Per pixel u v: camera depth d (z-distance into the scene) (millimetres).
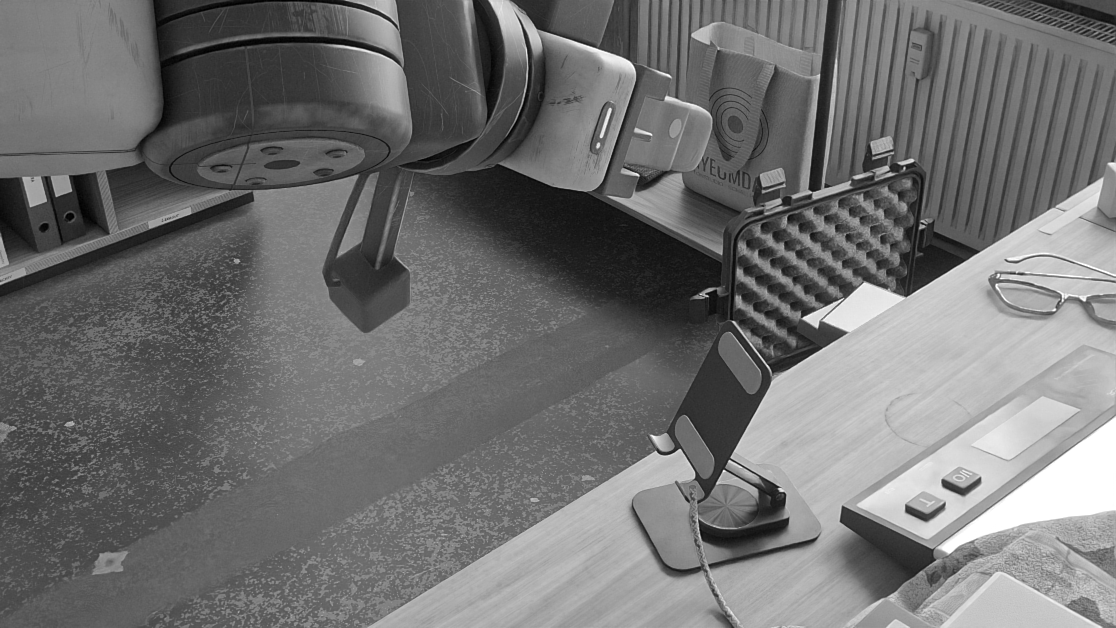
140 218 2914
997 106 2539
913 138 2727
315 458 2336
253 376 2543
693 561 846
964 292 1112
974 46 2527
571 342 2625
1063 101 2429
